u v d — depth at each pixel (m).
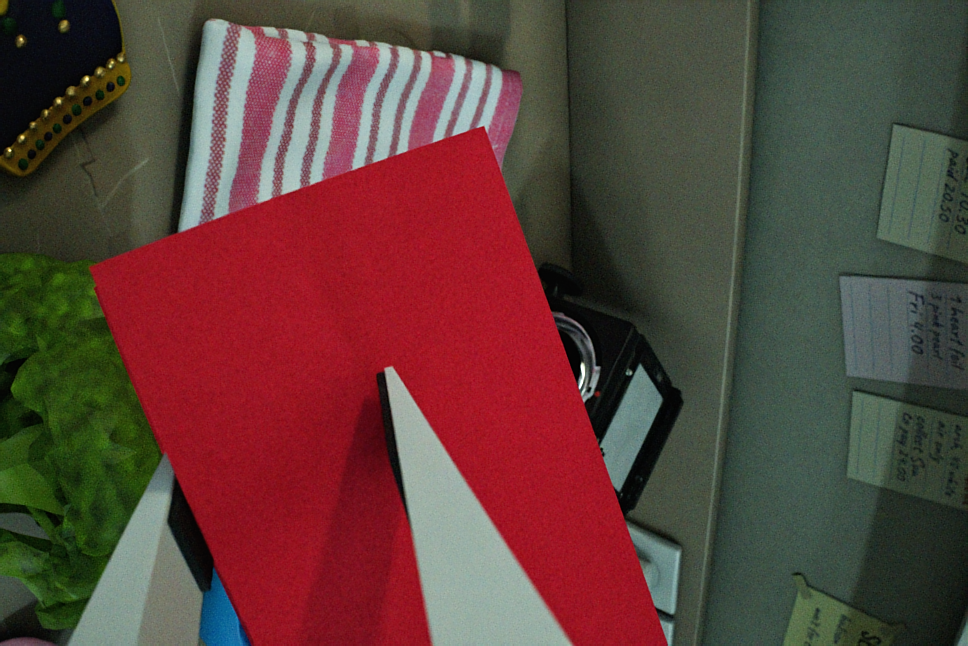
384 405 0.164
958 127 0.469
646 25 0.551
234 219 0.163
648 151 0.593
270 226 0.168
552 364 0.217
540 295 0.217
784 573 0.707
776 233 0.580
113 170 0.355
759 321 0.620
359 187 0.184
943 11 0.446
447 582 0.116
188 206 0.376
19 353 0.251
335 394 0.173
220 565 0.152
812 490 0.652
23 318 0.250
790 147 0.546
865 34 0.482
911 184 0.501
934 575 0.608
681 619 0.786
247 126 0.382
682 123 0.566
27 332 0.250
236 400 0.158
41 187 0.329
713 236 0.589
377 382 0.173
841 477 0.629
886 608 0.651
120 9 0.335
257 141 0.392
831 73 0.506
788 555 0.696
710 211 0.582
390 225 0.188
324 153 0.434
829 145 0.528
